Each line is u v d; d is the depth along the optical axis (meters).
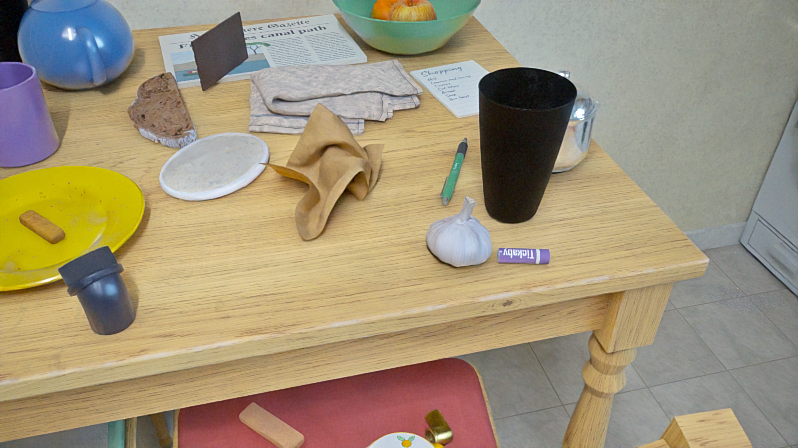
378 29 0.951
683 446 0.319
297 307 0.585
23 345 0.548
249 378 0.634
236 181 0.727
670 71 1.448
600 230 0.675
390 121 0.856
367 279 0.614
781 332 1.575
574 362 1.498
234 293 0.598
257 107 0.849
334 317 0.575
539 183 0.643
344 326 0.572
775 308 1.639
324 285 0.607
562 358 1.507
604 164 0.776
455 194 0.725
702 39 1.419
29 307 0.583
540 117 0.584
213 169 0.733
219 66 0.928
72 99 0.900
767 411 1.394
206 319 0.572
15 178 0.711
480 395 0.864
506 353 1.518
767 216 1.708
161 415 1.252
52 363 0.532
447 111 0.878
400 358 0.671
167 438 1.296
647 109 1.496
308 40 1.050
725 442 0.315
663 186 1.654
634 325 0.702
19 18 0.948
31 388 0.528
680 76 1.463
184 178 0.723
